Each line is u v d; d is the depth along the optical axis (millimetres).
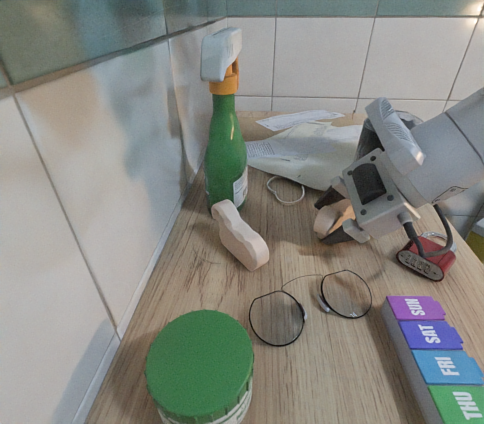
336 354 255
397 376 240
